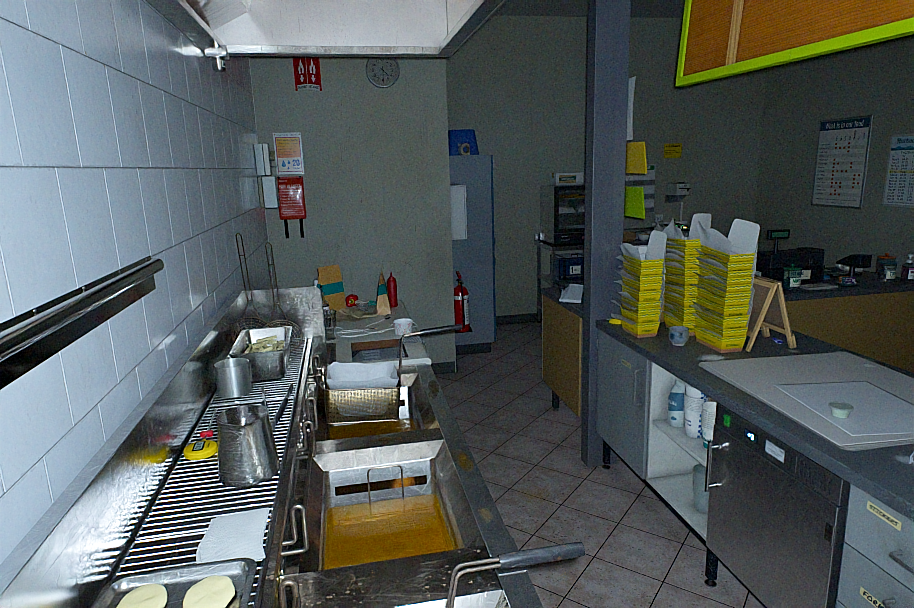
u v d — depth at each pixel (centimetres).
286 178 449.6
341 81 443.4
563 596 243.9
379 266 478.6
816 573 178.8
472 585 120.3
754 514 204.8
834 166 574.5
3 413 77.5
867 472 162.1
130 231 128.3
